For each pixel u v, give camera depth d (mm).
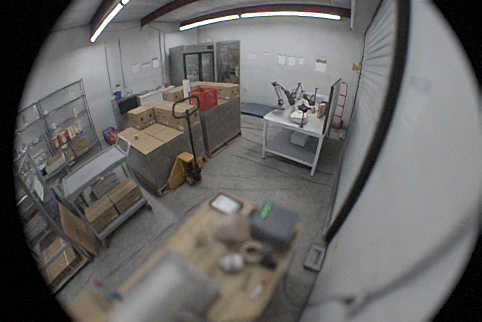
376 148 975
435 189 282
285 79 4541
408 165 498
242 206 1176
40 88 1422
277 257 877
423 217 304
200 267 806
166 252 794
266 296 688
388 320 213
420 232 292
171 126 2365
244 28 4234
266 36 4096
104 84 3027
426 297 146
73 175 1180
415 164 440
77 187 1055
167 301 255
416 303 163
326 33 3293
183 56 4181
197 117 2382
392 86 734
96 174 1199
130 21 2802
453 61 189
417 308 150
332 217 1783
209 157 2939
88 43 2115
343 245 1056
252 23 4039
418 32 377
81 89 2456
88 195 1966
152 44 3782
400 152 607
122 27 2706
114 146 1663
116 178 2212
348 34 3019
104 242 1304
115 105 3195
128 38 3036
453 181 208
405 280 239
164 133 2224
